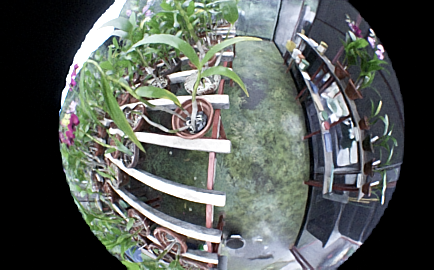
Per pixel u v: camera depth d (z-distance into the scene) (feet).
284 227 2.469
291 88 4.639
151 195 2.978
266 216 2.775
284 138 3.770
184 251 0.523
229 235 2.266
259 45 6.276
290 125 3.947
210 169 1.213
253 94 4.472
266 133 3.858
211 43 1.864
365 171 0.554
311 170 3.132
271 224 2.611
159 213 0.893
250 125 3.957
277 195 3.053
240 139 3.808
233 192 3.157
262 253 1.950
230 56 1.751
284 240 2.161
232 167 3.481
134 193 2.876
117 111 0.387
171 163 3.493
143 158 1.251
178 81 1.678
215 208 2.962
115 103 0.343
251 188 3.208
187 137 1.059
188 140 1.152
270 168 3.420
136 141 0.595
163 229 0.651
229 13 0.572
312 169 3.082
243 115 4.126
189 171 3.420
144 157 1.282
